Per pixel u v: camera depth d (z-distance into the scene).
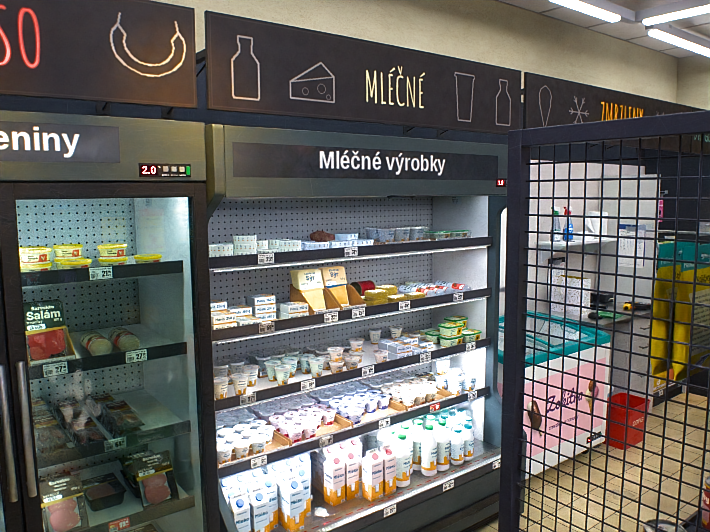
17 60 1.634
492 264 3.181
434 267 3.536
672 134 0.681
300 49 2.187
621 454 3.929
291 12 2.975
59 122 1.676
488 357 3.253
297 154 2.175
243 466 2.359
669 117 0.682
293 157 2.165
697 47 4.465
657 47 5.105
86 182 1.774
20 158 1.623
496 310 3.202
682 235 5.057
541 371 3.391
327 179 2.266
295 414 2.747
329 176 2.269
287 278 2.940
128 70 1.822
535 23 4.162
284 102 2.167
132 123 1.801
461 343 3.145
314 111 2.249
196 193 1.946
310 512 2.561
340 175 2.300
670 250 0.831
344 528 2.409
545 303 4.523
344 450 2.691
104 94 1.786
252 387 2.498
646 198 0.725
